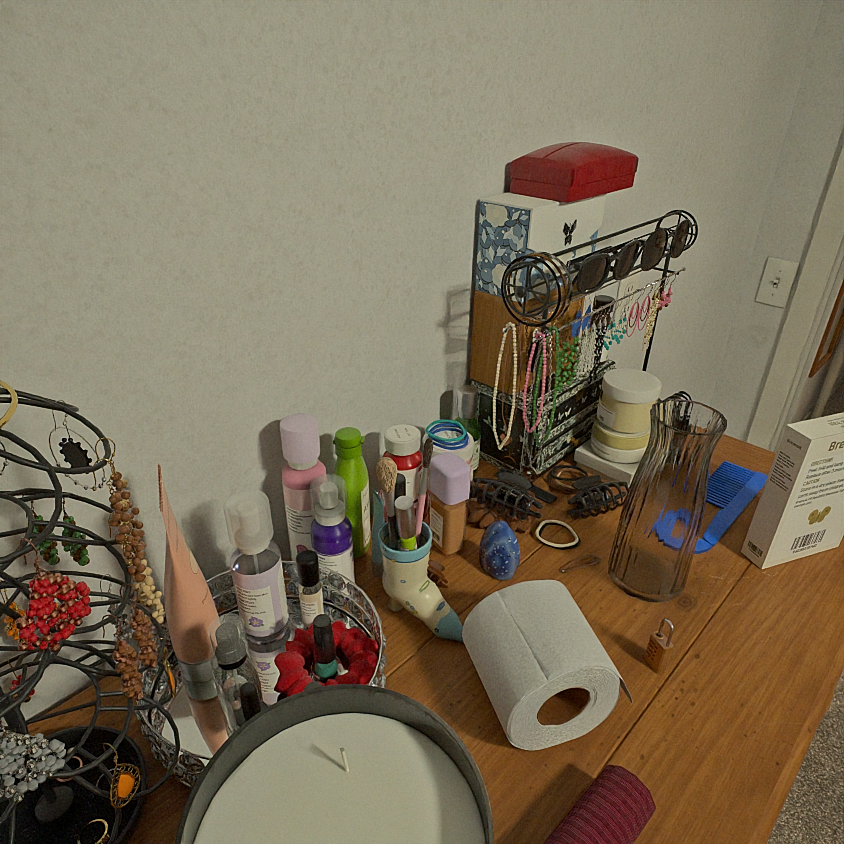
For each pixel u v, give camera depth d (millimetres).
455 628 598
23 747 302
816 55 1333
